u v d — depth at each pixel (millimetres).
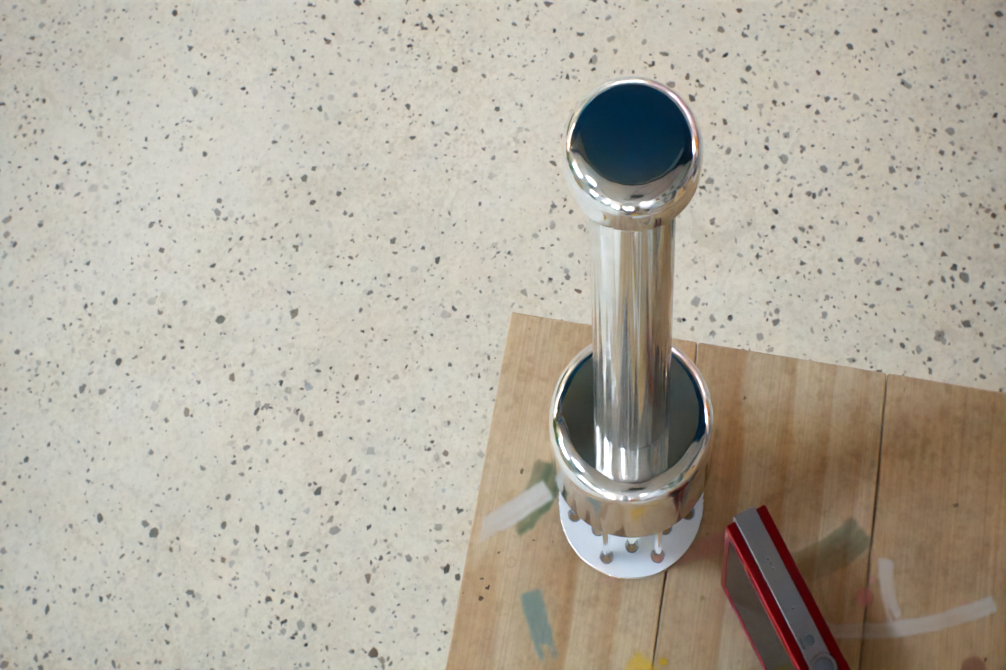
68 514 1727
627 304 703
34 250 1851
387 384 1766
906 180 1827
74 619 1683
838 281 1784
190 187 1871
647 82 659
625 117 652
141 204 1866
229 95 1915
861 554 845
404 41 1931
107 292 1825
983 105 1859
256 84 1919
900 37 1899
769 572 785
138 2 1974
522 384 891
